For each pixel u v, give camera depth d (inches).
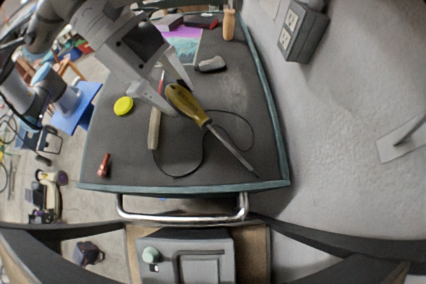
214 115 12.00
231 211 43.70
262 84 12.96
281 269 12.56
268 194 18.82
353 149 5.64
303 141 10.61
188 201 44.74
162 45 6.56
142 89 7.05
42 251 2.38
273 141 11.26
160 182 10.31
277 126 11.29
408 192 2.23
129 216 11.93
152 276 7.97
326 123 7.73
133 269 13.78
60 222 36.30
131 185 10.20
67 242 36.72
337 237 5.01
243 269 14.14
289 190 13.03
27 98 7.05
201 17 16.54
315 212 8.73
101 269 34.82
